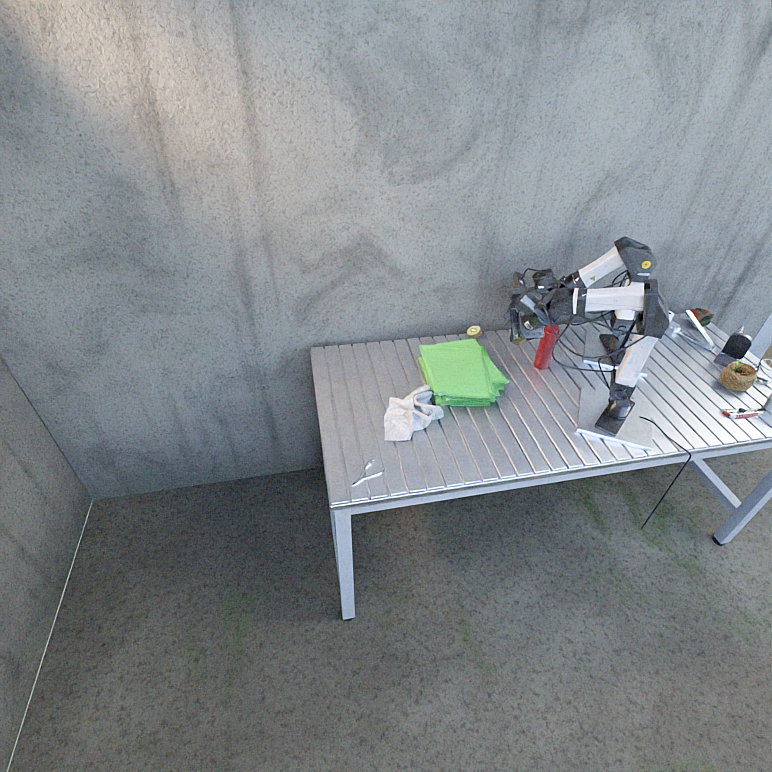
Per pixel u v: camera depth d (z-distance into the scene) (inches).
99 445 75.80
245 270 62.19
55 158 49.65
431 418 57.29
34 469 67.26
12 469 62.35
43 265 56.27
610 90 57.56
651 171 65.84
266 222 58.75
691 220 72.73
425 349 65.96
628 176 65.56
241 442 82.28
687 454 57.86
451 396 60.31
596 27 52.82
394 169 58.00
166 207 55.11
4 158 48.69
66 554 73.00
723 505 78.99
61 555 71.58
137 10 43.66
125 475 81.31
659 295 50.10
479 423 59.06
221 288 63.08
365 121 53.84
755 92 61.75
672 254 76.25
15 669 58.36
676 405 63.07
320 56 48.97
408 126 55.18
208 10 44.74
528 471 53.42
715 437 58.70
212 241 58.81
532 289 54.55
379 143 55.69
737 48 57.64
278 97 50.50
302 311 68.07
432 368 63.11
